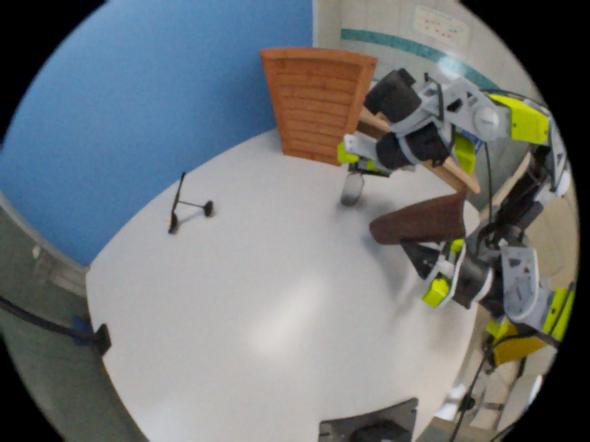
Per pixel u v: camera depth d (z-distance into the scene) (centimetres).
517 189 7.0
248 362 20.7
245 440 12.9
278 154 47.4
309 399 17.2
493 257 10.1
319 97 27.7
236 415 15.6
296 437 13.4
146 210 38.4
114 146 22.4
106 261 29.9
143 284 27.1
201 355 20.9
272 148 49.7
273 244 31.2
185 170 43.9
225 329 23.4
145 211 38.2
